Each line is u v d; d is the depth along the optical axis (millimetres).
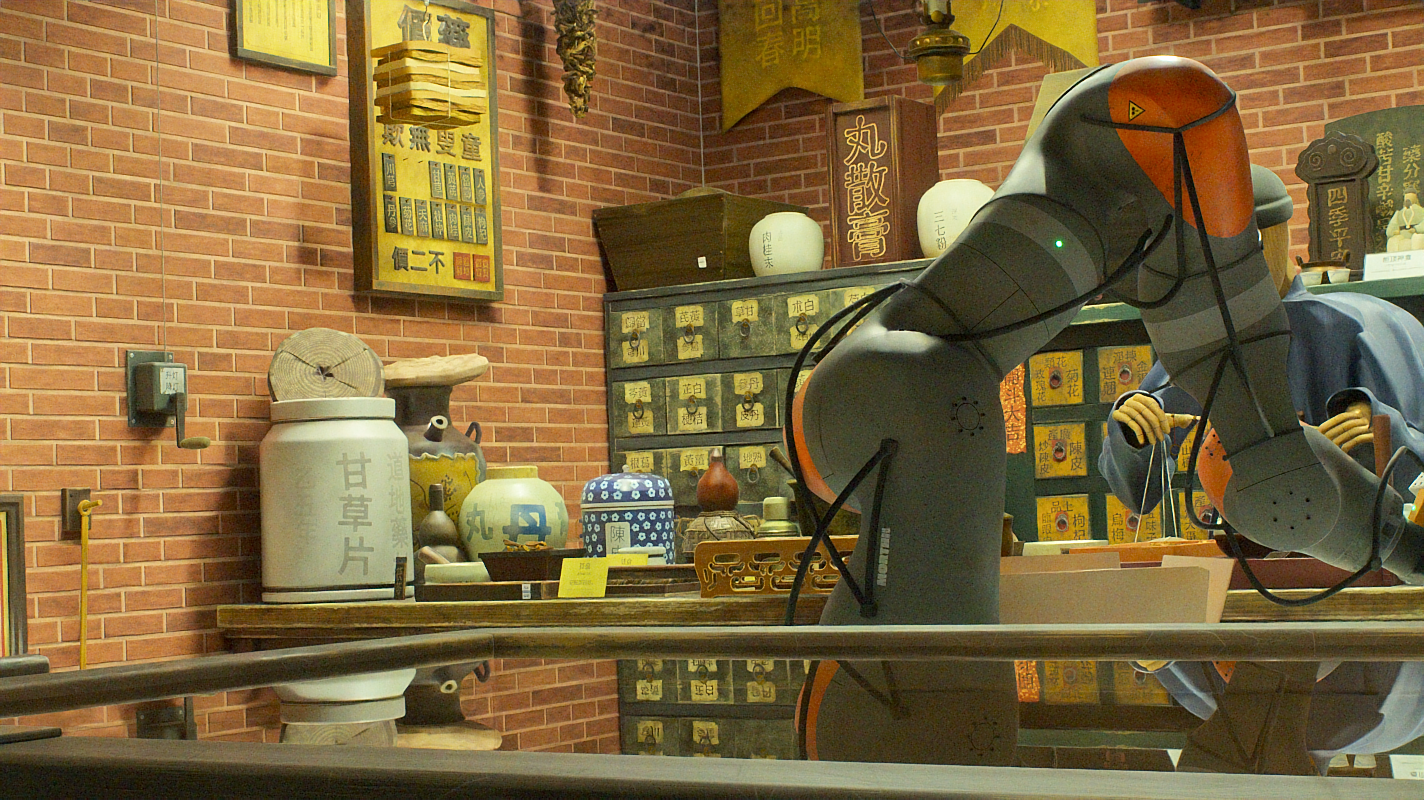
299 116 4747
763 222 5358
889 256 5210
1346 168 4830
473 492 4564
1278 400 2208
